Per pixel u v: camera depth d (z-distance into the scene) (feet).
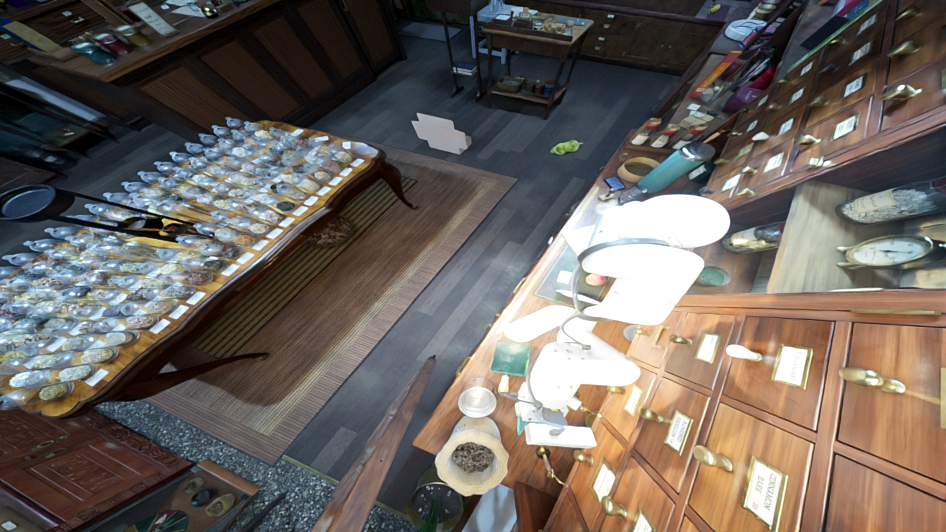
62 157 7.196
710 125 3.852
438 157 7.301
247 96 6.270
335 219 6.127
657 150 3.421
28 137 6.514
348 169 3.986
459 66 7.381
